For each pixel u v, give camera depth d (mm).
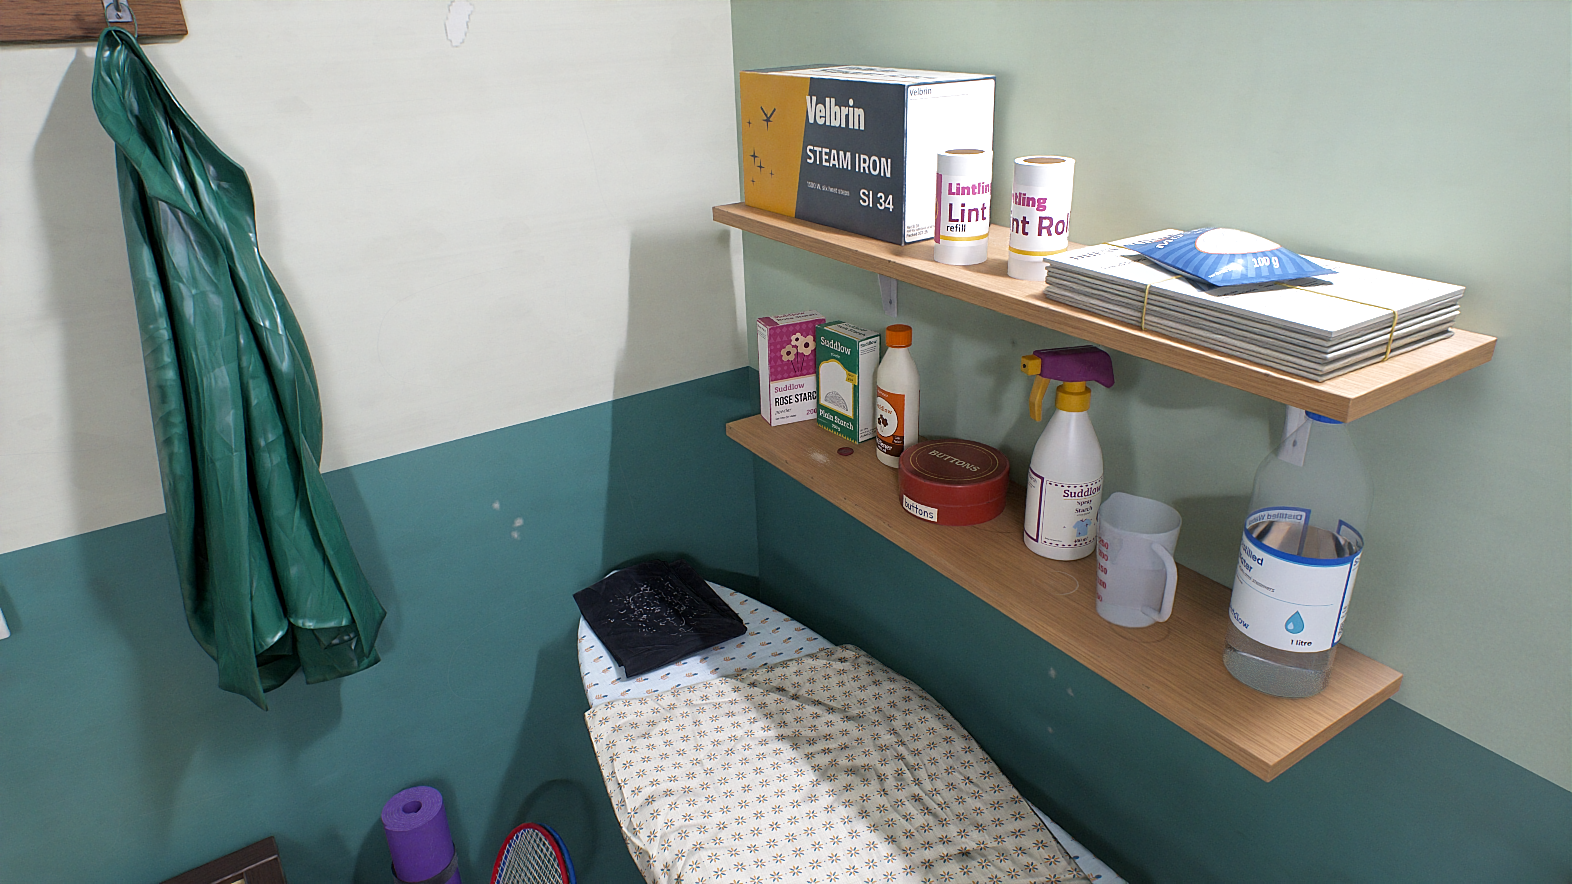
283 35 1158
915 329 1281
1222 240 754
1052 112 1008
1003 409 1180
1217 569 981
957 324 1210
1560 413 704
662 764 1191
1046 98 1010
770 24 1377
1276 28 800
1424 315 701
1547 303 693
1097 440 999
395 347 1346
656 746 1223
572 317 1474
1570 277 678
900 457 1145
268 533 1184
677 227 1520
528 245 1400
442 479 1445
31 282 1105
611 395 1553
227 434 1114
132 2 1060
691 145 1488
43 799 1291
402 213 1294
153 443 1223
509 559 1550
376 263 1297
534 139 1356
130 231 1046
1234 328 701
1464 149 712
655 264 1520
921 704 1275
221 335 1093
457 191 1323
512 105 1325
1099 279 795
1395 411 798
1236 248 742
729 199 1554
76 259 1120
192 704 1355
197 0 1103
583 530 1607
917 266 959
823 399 1335
